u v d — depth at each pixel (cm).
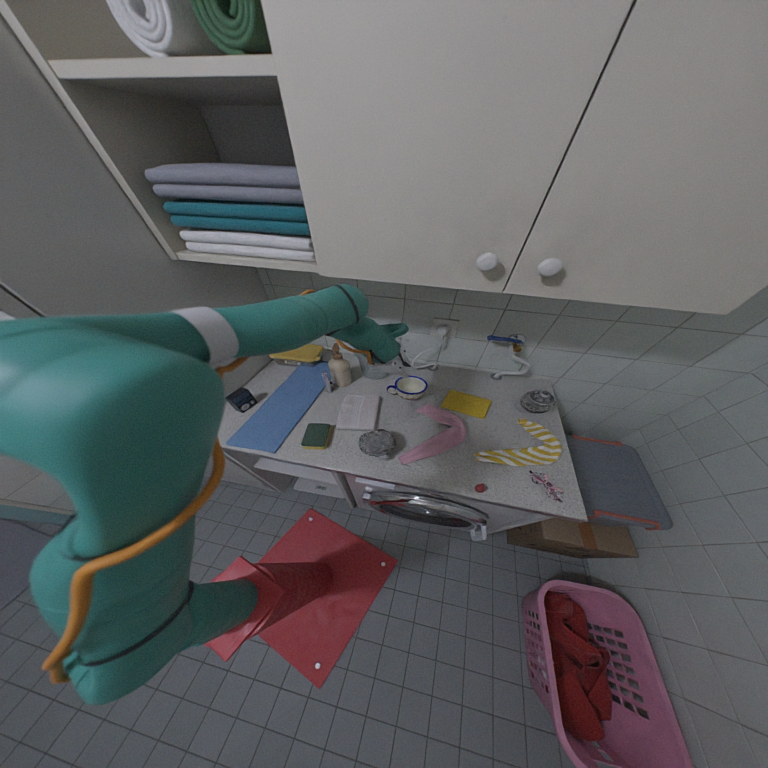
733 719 64.6
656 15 23.3
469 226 40.0
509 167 33.5
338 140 34.8
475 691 93.0
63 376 10.5
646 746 74.5
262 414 82.3
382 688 93.0
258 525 133.0
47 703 88.8
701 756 68.3
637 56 25.1
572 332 81.1
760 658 63.0
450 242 42.5
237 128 56.9
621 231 36.7
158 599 21.7
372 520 136.1
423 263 46.3
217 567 119.1
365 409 83.1
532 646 96.2
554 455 72.2
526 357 93.4
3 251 37.7
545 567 122.0
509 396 92.7
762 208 31.9
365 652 99.7
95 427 10.7
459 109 30.3
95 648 21.0
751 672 63.8
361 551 124.3
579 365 91.5
